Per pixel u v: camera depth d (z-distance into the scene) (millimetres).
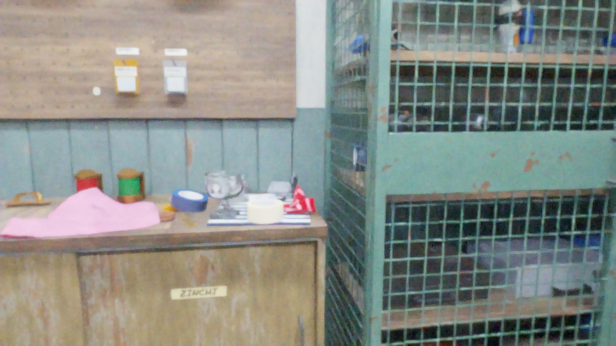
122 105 1452
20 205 1369
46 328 1074
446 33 1625
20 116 1407
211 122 1539
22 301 1054
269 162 1596
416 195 1144
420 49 1619
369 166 1042
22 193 1361
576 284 1375
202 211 1280
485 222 1783
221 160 1567
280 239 1129
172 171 1545
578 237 1657
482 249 1522
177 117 1487
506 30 1322
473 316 1233
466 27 1634
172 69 1422
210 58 1473
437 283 1293
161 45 1441
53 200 1445
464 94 1677
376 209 1023
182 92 1444
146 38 1430
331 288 1679
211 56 1472
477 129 1338
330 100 1558
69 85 1416
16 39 1369
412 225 1732
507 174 1063
